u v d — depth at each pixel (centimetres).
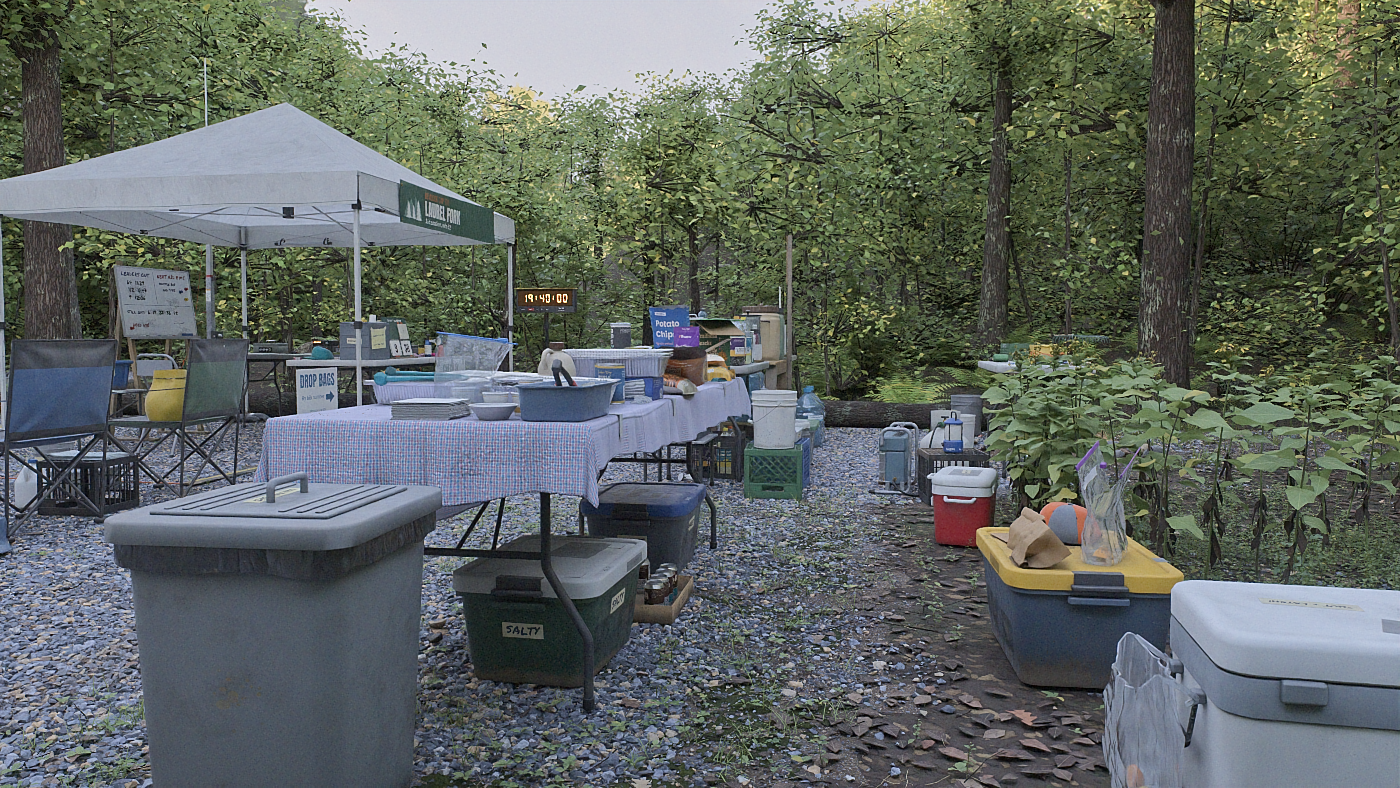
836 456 768.8
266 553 168.5
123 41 1407.9
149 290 894.2
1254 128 1446.6
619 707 249.1
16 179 760.5
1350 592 198.7
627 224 1329.6
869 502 555.9
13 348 434.4
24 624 317.2
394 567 192.2
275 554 168.3
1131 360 417.4
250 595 171.8
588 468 213.6
